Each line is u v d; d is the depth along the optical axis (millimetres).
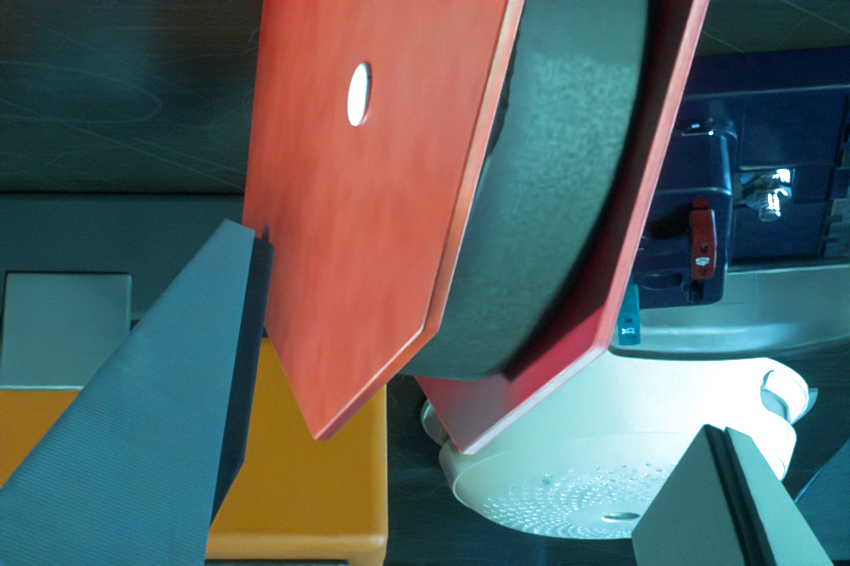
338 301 217
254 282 127
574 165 188
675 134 339
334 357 216
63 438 96
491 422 218
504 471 490
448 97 186
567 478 484
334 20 237
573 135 186
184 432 103
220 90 341
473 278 195
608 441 473
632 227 186
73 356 362
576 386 473
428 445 562
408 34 203
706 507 135
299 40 255
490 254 192
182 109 348
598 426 471
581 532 534
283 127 258
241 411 110
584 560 716
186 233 377
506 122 183
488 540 681
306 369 228
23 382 359
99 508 92
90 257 373
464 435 226
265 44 277
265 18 280
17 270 371
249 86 340
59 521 89
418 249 189
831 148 350
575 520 516
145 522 93
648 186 185
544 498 498
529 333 205
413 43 200
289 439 360
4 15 313
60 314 366
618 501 498
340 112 228
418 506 631
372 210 208
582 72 184
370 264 206
